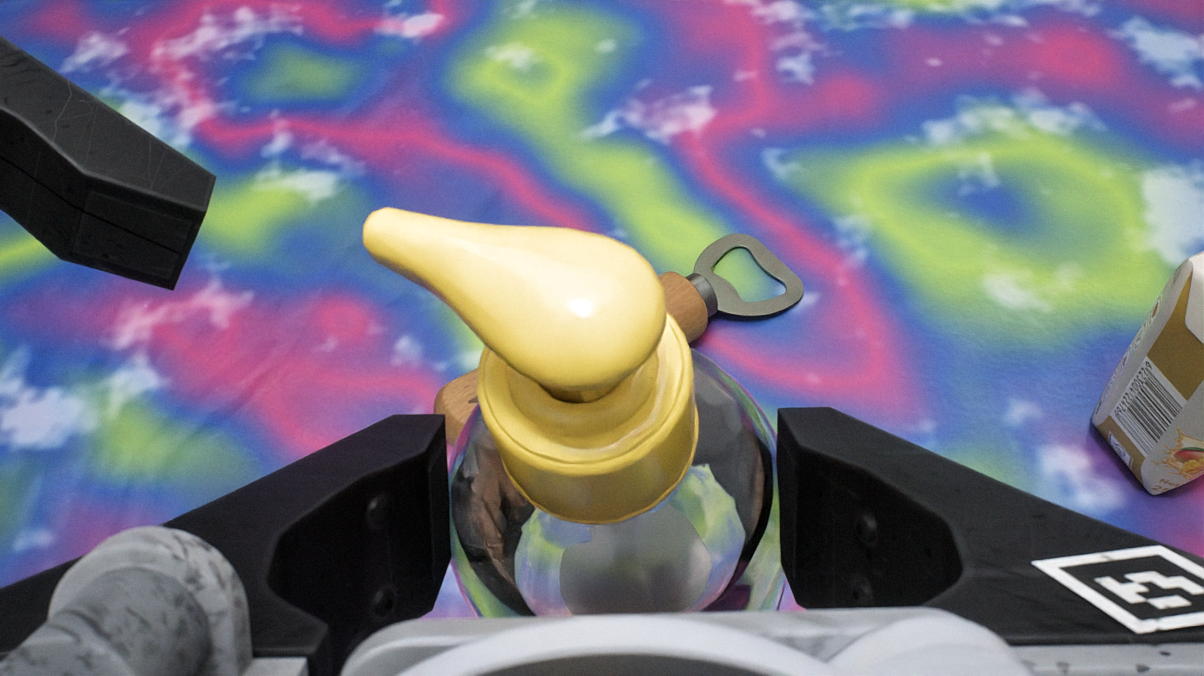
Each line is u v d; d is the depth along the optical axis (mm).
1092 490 361
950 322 407
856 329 409
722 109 488
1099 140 453
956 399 387
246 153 504
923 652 68
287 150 502
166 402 423
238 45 553
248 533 121
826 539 148
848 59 499
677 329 136
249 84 533
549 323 112
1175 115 457
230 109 524
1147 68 475
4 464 413
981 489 130
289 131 510
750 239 439
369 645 74
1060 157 450
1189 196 430
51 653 76
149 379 430
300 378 423
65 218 178
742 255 436
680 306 396
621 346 112
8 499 404
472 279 116
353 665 73
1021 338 399
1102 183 439
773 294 423
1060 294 409
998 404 384
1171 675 89
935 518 123
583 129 490
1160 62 477
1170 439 326
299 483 138
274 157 500
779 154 468
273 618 100
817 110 481
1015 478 366
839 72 494
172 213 177
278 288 452
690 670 61
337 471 142
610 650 63
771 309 414
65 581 88
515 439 130
